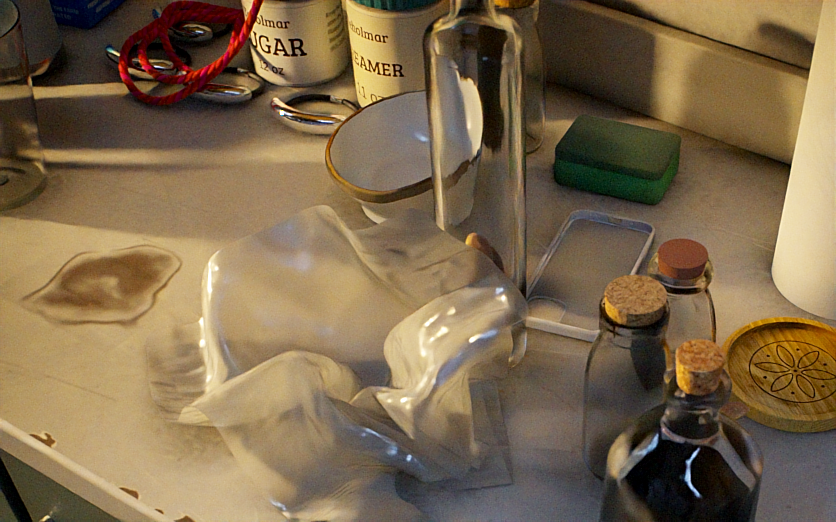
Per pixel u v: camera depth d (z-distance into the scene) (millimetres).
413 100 964
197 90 1048
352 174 936
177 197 961
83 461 763
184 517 731
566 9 1026
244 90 1046
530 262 908
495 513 736
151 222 938
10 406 796
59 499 874
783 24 945
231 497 743
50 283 885
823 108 764
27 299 872
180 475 755
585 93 1074
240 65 1105
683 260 744
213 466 761
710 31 986
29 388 808
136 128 1030
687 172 993
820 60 753
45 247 915
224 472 757
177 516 732
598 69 1048
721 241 929
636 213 953
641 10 1011
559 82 1083
